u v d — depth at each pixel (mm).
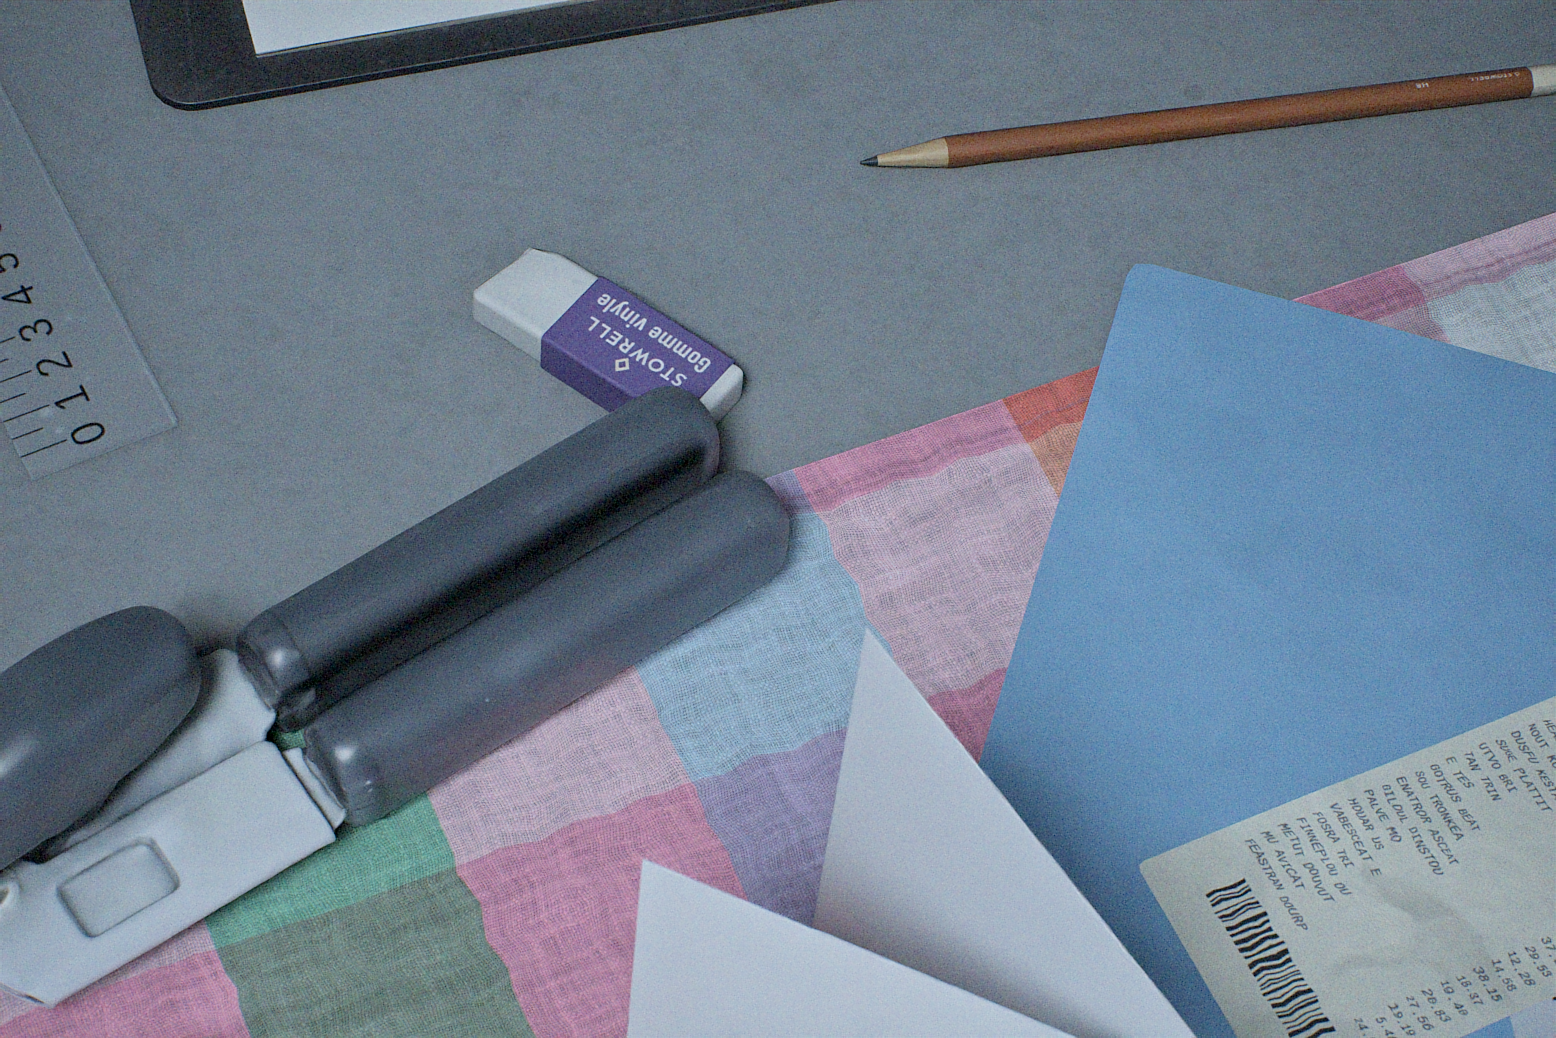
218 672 718
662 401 736
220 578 750
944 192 820
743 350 792
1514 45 857
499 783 727
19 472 761
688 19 839
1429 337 806
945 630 755
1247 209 824
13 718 660
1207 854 729
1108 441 783
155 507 759
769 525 726
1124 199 823
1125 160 829
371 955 704
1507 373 802
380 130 818
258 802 698
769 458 777
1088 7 854
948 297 804
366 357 784
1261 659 756
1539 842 735
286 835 695
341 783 696
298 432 772
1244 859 729
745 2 843
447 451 772
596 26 836
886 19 847
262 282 793
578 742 734
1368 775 741
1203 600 763
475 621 713
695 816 726
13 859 674
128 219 799
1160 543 770
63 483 760
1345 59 851
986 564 764
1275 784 739
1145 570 766
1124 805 734
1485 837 735
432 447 772
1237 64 848
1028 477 777
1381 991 714
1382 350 802
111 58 824
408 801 723
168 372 778
